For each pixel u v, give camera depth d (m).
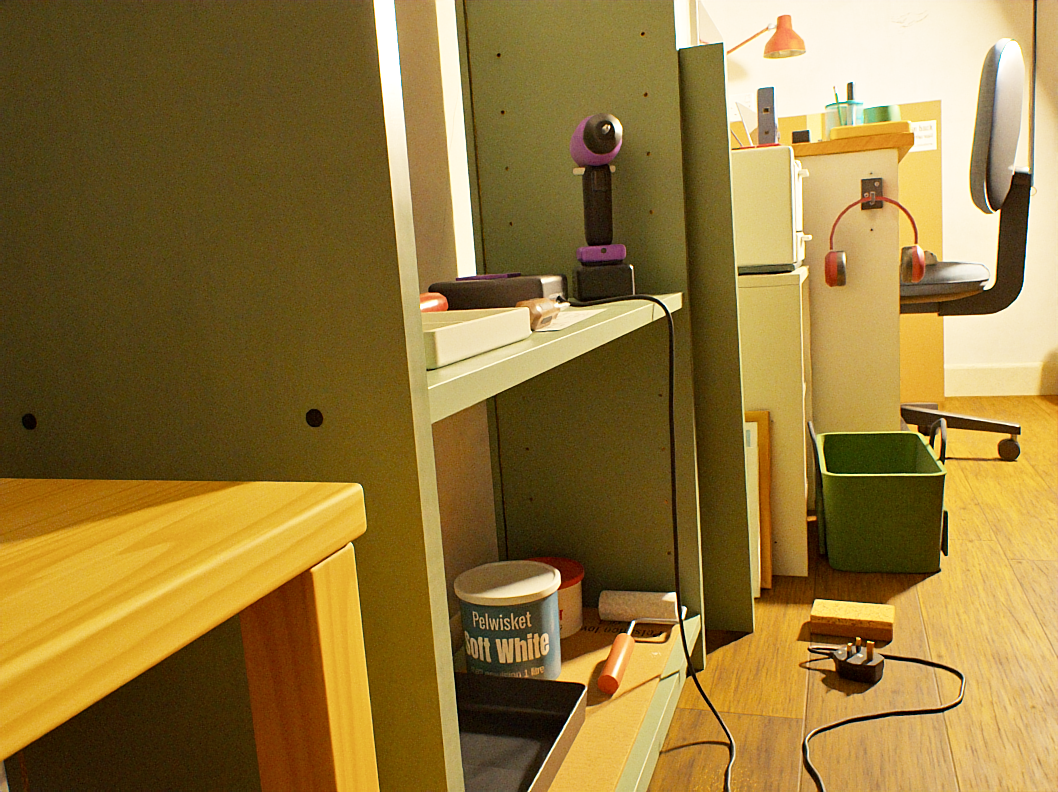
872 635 1.266
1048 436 2.378
